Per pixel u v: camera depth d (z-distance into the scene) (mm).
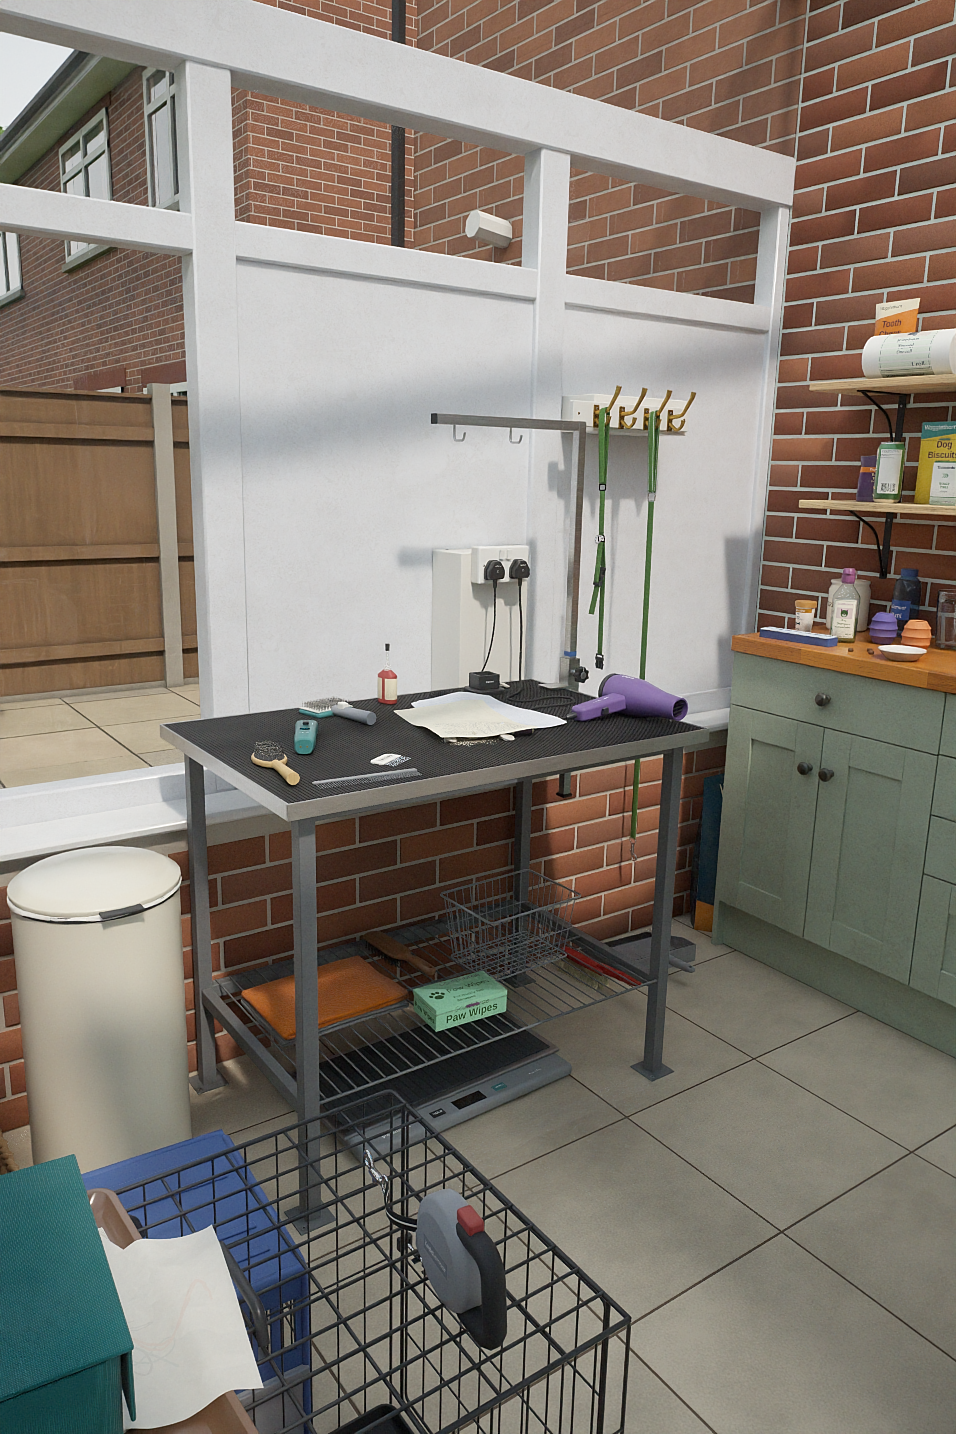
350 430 2327
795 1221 1865
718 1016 2563
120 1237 1074
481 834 2617
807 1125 2141
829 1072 2333
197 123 1994
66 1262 801
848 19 2744
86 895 1719
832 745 2520
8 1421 691
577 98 2467
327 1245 1783
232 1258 1013
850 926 2548
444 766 1827
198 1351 925
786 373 3032
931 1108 2208
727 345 2949
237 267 2110
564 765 1920
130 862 1839
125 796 2181
